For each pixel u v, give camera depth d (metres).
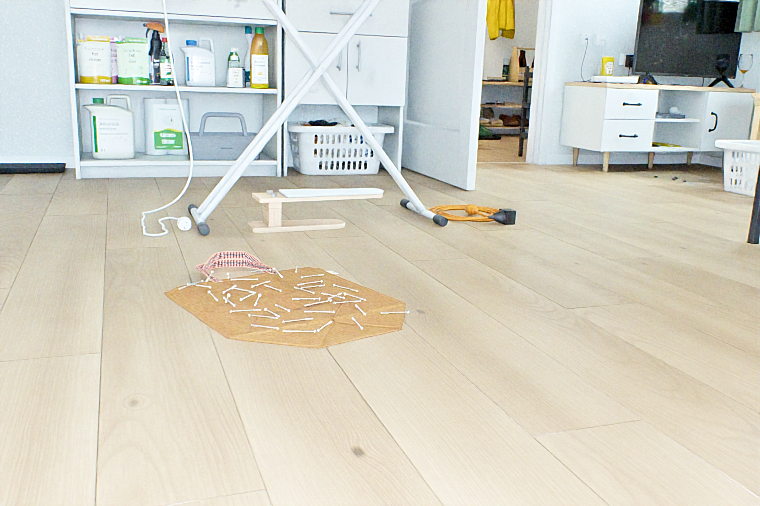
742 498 0.906
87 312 1.487
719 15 4.170
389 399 1.143
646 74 4.095
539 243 2.261
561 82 4.249
